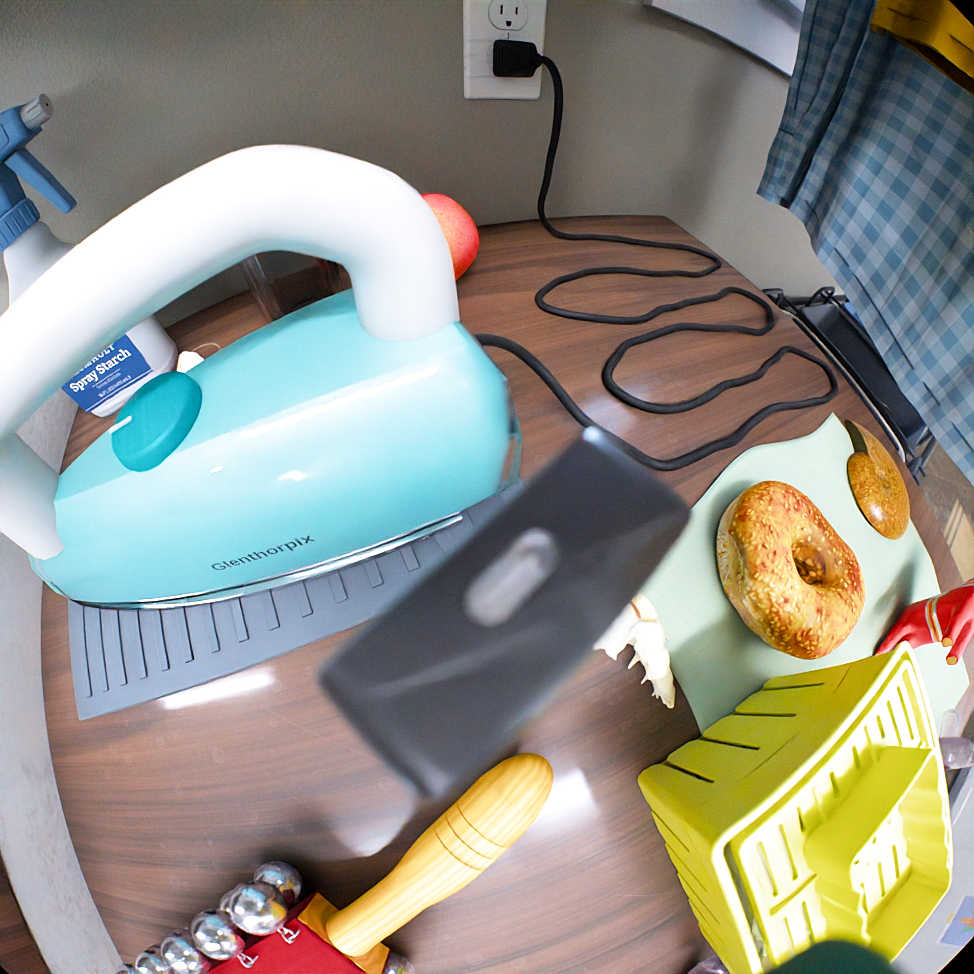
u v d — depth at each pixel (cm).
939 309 12.5
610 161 28.5
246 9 8.6
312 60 13.9
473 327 23.8
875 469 17.1
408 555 16.1
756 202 36.4
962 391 12.6
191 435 10.1
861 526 16.6
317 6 10.4
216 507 10.6
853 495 17.7
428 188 26.7
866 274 17.6
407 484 12.7
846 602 11.3
